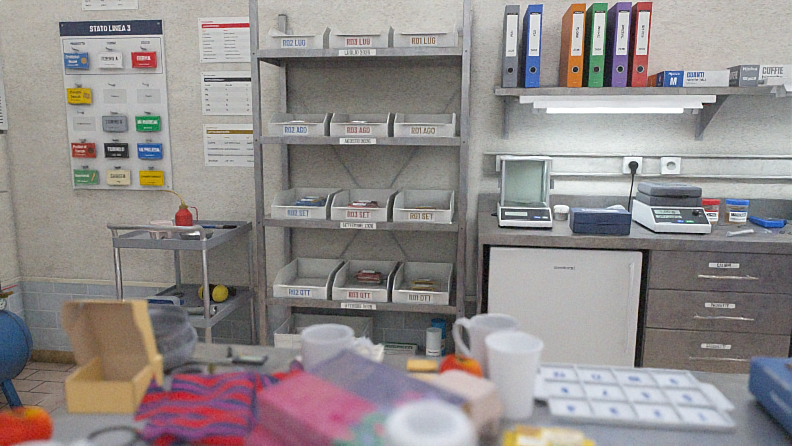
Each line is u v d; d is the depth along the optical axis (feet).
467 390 2.665
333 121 8.058
